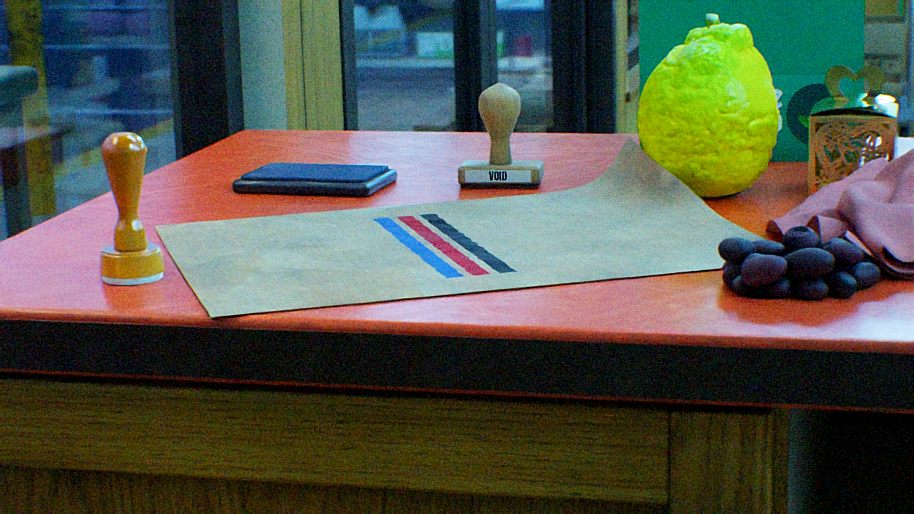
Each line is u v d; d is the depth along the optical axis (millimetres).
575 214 1292
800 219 1178
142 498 1105
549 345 1006
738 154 1303
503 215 1296
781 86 1461
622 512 1034
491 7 2986
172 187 1442
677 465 1015
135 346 1067
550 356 1007
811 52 1451
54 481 1117
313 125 1983
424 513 1063
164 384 1085
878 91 1327
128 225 1132
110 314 1069
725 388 988
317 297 1082
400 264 1159
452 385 1025
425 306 1060
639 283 1098
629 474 1023
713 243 1191
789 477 1060
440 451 1047
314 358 1041
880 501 1409
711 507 1015
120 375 1076
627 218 1274
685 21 1464
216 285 1118
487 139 1621
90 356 1075
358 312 1051
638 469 1021
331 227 1273
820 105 1340
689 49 1310
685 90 1298
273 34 1882
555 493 1036
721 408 1010
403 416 1048
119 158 1117
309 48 1963
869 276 1063
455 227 1261
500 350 1013
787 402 981
